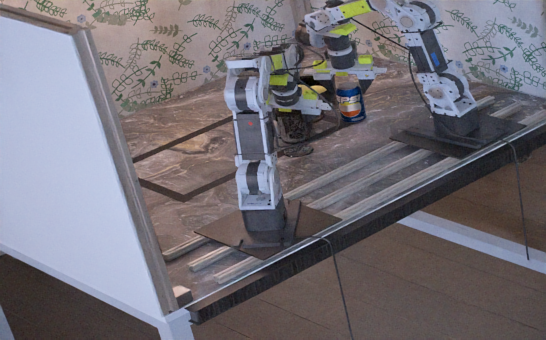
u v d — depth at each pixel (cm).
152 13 385.0
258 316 426.0
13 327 439.5
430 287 427.7
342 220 317.6
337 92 363.7
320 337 411.1
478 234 413.5
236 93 303.3
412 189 330.4
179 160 361.9
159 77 394.5
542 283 421.3
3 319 382.8
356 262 447.0
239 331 419.9
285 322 421.0
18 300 454.2
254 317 425.8
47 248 317.2
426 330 407.0
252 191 311.0
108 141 268.5
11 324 441.3
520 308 410.8
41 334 433.5
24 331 436.4
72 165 283.6
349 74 397.9
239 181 310.3
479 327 404.7
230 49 407.2
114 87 385.8
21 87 280.4
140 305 297.9
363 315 418.7
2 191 317.6
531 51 360.0
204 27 398.2
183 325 300.1
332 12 346.4
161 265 288.5
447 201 475.3
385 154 347.9
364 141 357.3
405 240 455.4
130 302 300.8
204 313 297.3
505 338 398.0
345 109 365.0
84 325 434.9
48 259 320.4
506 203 468.5
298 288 437.6
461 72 383.8
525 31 357.5
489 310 412.0
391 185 333.7
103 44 378.4
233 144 366.3
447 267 436.9
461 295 421.3
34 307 448.8
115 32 379.5
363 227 319.6
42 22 263.0
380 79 391.7
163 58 392.9
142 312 303.3
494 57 371.1
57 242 311.2
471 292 422.1
